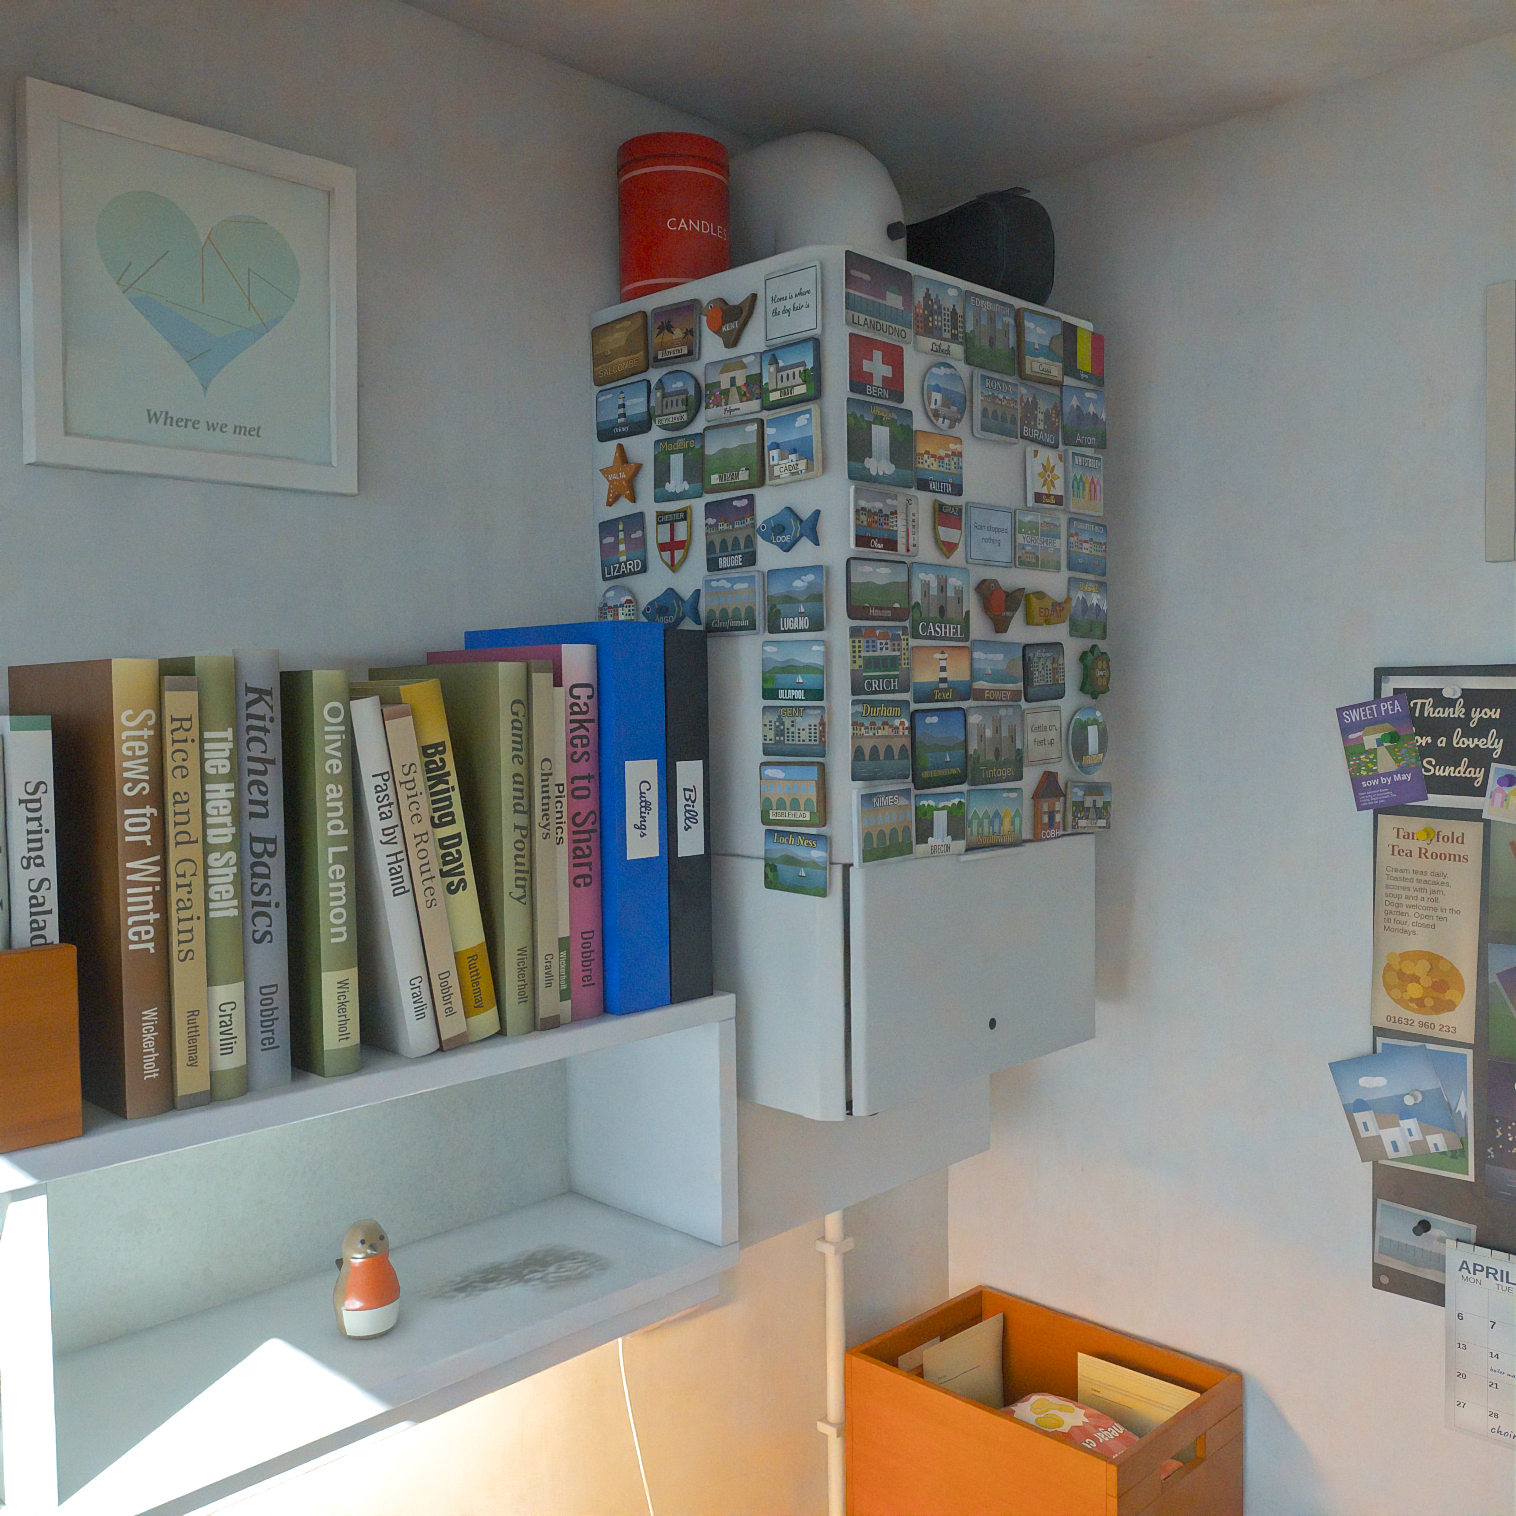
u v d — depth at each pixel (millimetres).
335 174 1092
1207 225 1447
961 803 1224
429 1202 1192
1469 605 1288
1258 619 1426
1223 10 1198
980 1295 1670
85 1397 923
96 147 972
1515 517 1240
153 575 1028
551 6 1174
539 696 1033
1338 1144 1390
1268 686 1421
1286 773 1412
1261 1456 1459
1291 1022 1419
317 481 1096
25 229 944
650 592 1262
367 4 1142
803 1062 1156
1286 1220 1430
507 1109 1248
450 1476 1223
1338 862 1380
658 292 1241
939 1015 1212
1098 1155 1578
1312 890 1398
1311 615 1388
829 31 1225
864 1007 1143
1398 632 1332
